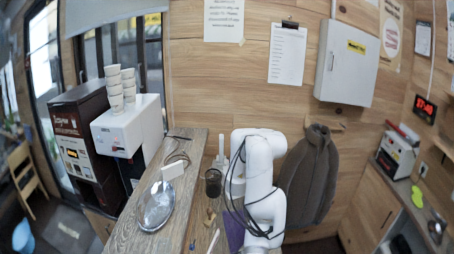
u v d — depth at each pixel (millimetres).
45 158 1241
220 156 927
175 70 888
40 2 636
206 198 783
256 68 875
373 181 969
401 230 741
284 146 530
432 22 404
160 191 565
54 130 534
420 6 489
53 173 1346
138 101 741
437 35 389
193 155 768
